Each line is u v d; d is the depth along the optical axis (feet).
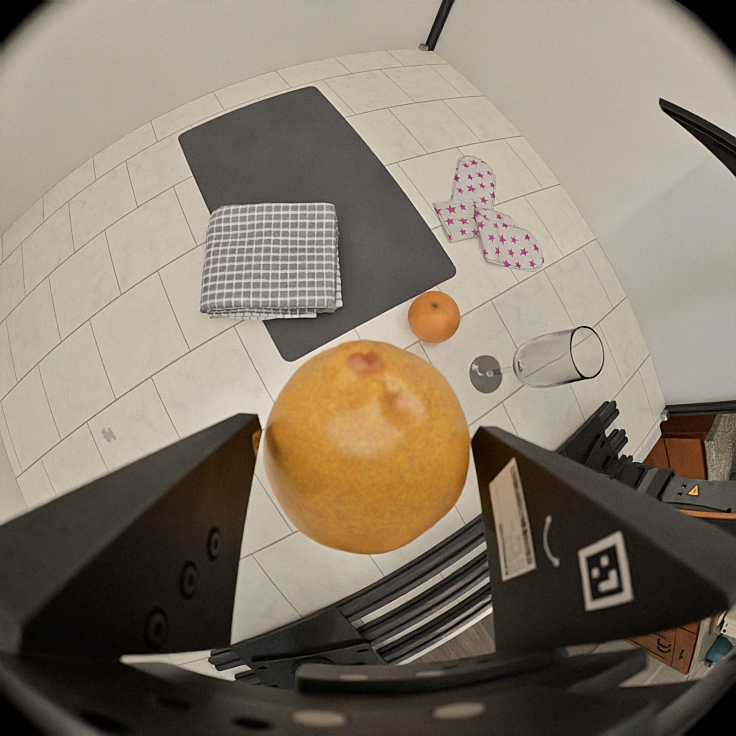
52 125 0.927
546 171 1.866
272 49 1.441
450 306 1.372
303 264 1.299
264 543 1.351
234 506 0.259
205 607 0.173
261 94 1.609
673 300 1.470
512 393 1.609
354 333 1.519
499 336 1.632
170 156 1.476
